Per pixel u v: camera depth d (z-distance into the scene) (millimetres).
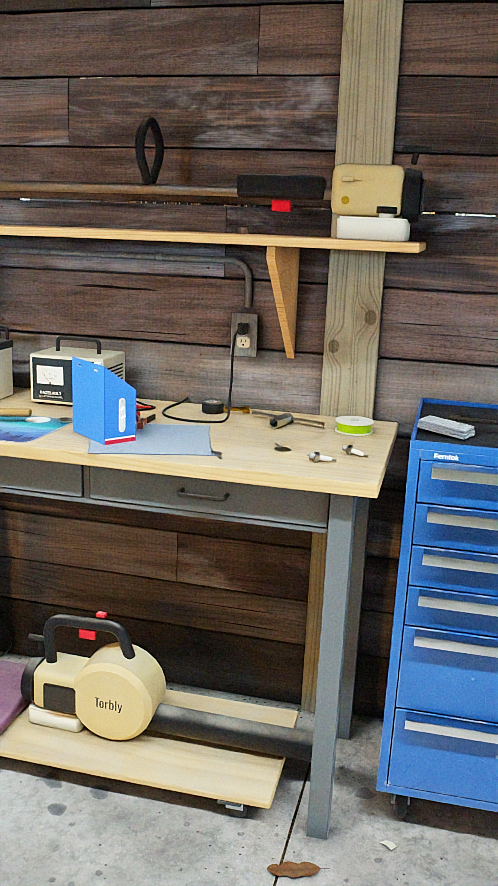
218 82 2060
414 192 1768
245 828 1917
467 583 1706
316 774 1849
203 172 2124
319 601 2312
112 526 2443
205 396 2272
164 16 2053
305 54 1992
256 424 2041
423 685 1786
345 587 1721
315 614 2325
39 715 2130
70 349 2222
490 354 2057
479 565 1656
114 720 2063
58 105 2175
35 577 2553
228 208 2131
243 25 2012
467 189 1979
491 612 1673
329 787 1849
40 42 2146
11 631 2627
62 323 2323
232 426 2011
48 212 2254
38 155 2221
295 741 2009
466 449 1640
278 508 1727
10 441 1795
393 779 1861
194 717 2069
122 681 2028
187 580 2423
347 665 2218
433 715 1798
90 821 1917
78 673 2070
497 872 1802
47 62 2155
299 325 2159
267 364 2208
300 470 1672
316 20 1966
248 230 2034
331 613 1744
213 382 2256
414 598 1743
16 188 2037
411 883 1765
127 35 2087
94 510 2443
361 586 2152
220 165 2109
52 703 2088
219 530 2360
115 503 1825
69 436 1859
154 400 2266
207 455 1749
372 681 2357
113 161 2175
